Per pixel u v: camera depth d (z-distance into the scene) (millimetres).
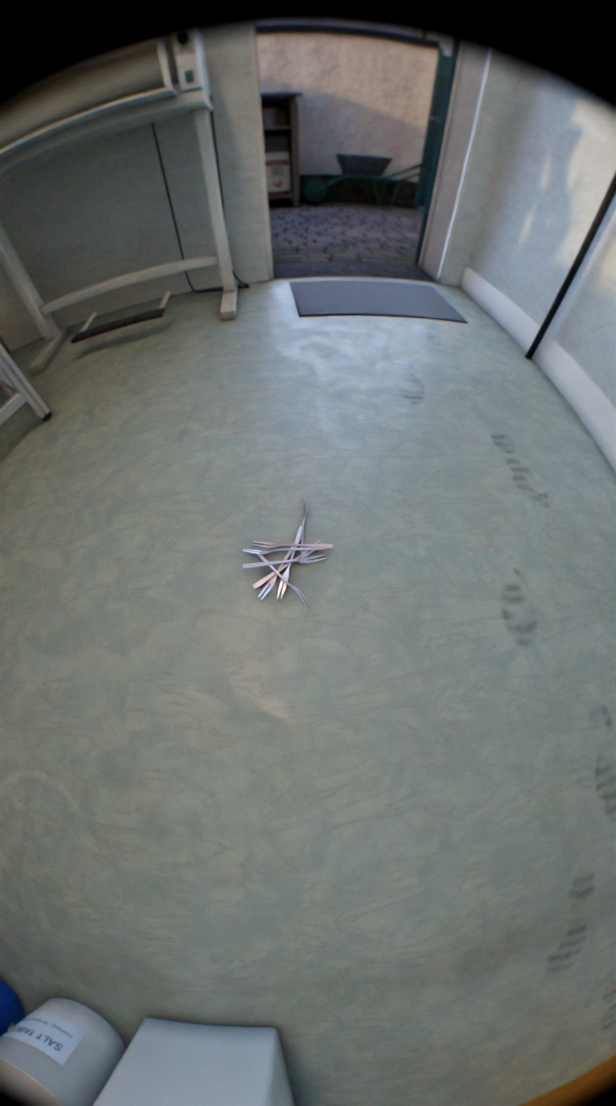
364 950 363
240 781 473
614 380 612
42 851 409
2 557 626
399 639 549
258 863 424
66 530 643
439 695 514
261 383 796
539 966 313
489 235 813
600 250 444
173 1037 255
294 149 1495
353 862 423
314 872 419
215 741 495
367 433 718
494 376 831
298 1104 210
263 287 1080
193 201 725
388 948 362
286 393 776
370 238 1478
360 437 713
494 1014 282
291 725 504
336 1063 260
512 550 608
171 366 853
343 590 582
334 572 594
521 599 570
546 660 527
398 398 769
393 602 573
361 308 973
